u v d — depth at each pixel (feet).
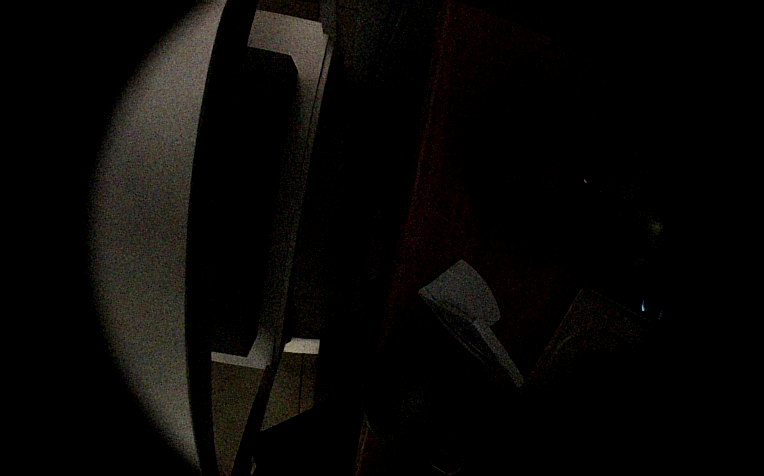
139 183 0.450
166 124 0.434
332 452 0.400
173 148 0.447
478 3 0.962
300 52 1.932
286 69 1.669
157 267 0.494
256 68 1.638
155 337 0.530
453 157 0.596
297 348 3.355
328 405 0.447
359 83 2.294
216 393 3.380
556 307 0.753
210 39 0.409
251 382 3.406
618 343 0.583
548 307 0.747
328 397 2.437
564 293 0.744
